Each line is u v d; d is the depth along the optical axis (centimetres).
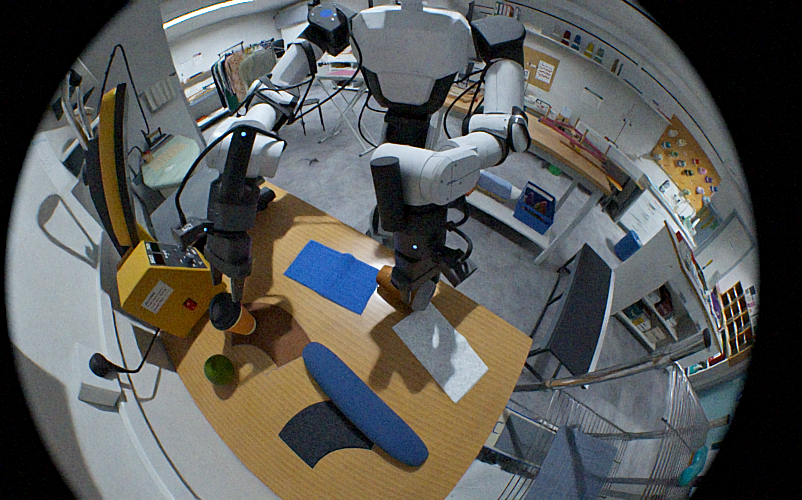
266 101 33.5
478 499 40.3
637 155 130.0
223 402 36.7
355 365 42.9
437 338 45.8
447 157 21.7
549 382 34.7
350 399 34.5
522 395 106.3
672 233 65.8
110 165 15.7
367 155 214.7
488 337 45.9
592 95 127.4
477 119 33.8
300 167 205.2
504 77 27.5
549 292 140.2
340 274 52.1
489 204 156.4
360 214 170.4
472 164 24.7
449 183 23.7
